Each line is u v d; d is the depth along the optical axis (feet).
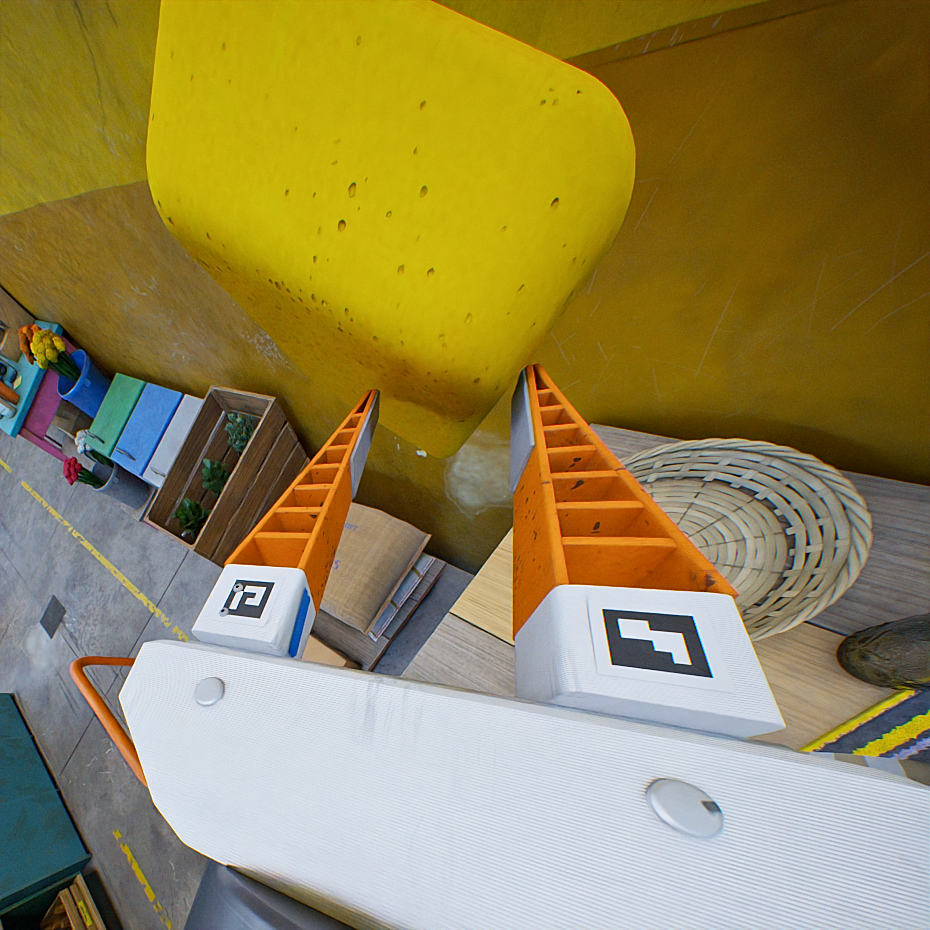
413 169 0.226
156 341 3.411
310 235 0.263
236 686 0.173
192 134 0.264
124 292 2.923
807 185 0.750
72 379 5.006
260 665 0.176
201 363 3.255
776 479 1.177
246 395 2.930
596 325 1.193
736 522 1.202
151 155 0.286
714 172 0.802
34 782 7.083
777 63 0.661
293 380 2.595
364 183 0.238
